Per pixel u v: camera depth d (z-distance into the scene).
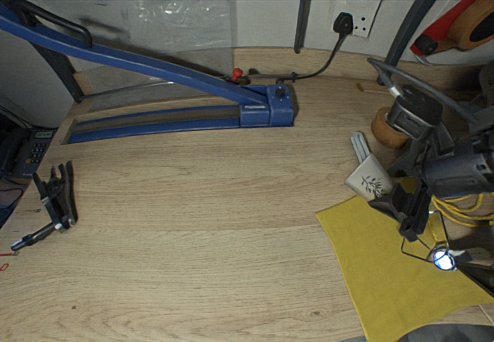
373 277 0.353
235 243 0.397
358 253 0.379
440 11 0.497
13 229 0.395
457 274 0.342
